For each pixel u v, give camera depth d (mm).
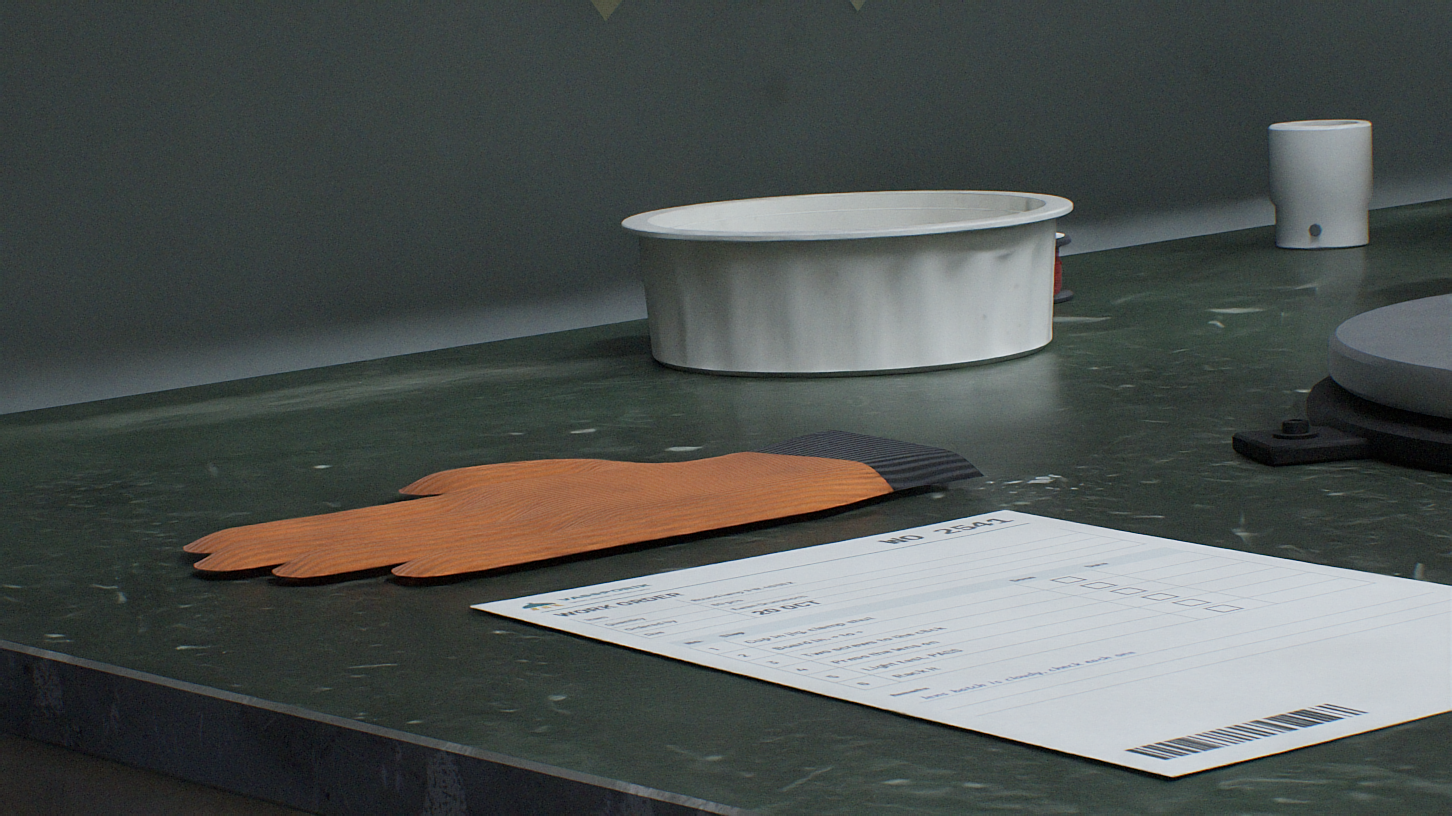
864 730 618
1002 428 958
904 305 1074
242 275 1188
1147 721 611
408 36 1227
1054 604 716
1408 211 1518
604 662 684
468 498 850
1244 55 1533
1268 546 770
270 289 1196
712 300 1090
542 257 1275
